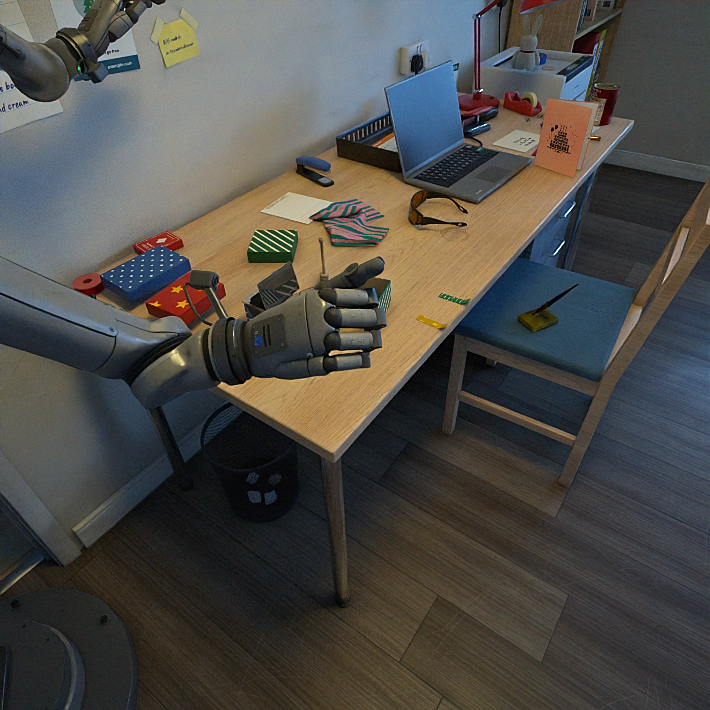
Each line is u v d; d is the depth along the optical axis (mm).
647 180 3090
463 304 1018
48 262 1072
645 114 3030
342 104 1646
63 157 1018
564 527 1456
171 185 1244
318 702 1162
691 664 1195
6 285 366
